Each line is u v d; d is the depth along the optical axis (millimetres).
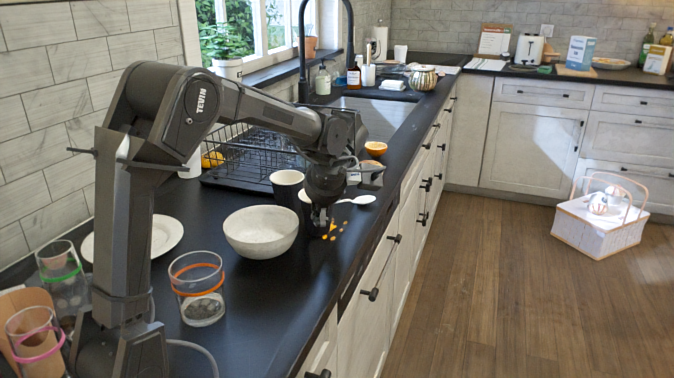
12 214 825
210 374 609
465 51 3301
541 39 2771
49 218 902
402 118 2136
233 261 856
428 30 3330
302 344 662
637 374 1717
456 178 3102
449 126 2815
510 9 3083
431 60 3025
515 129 2833
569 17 2977
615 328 1953
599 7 2893
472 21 3200
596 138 2686
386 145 1358
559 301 2125
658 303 2105
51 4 834
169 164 399
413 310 2070
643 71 2736
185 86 385
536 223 2817
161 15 1117
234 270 830
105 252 396
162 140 379
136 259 405
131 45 1040
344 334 982
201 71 399
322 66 2045
